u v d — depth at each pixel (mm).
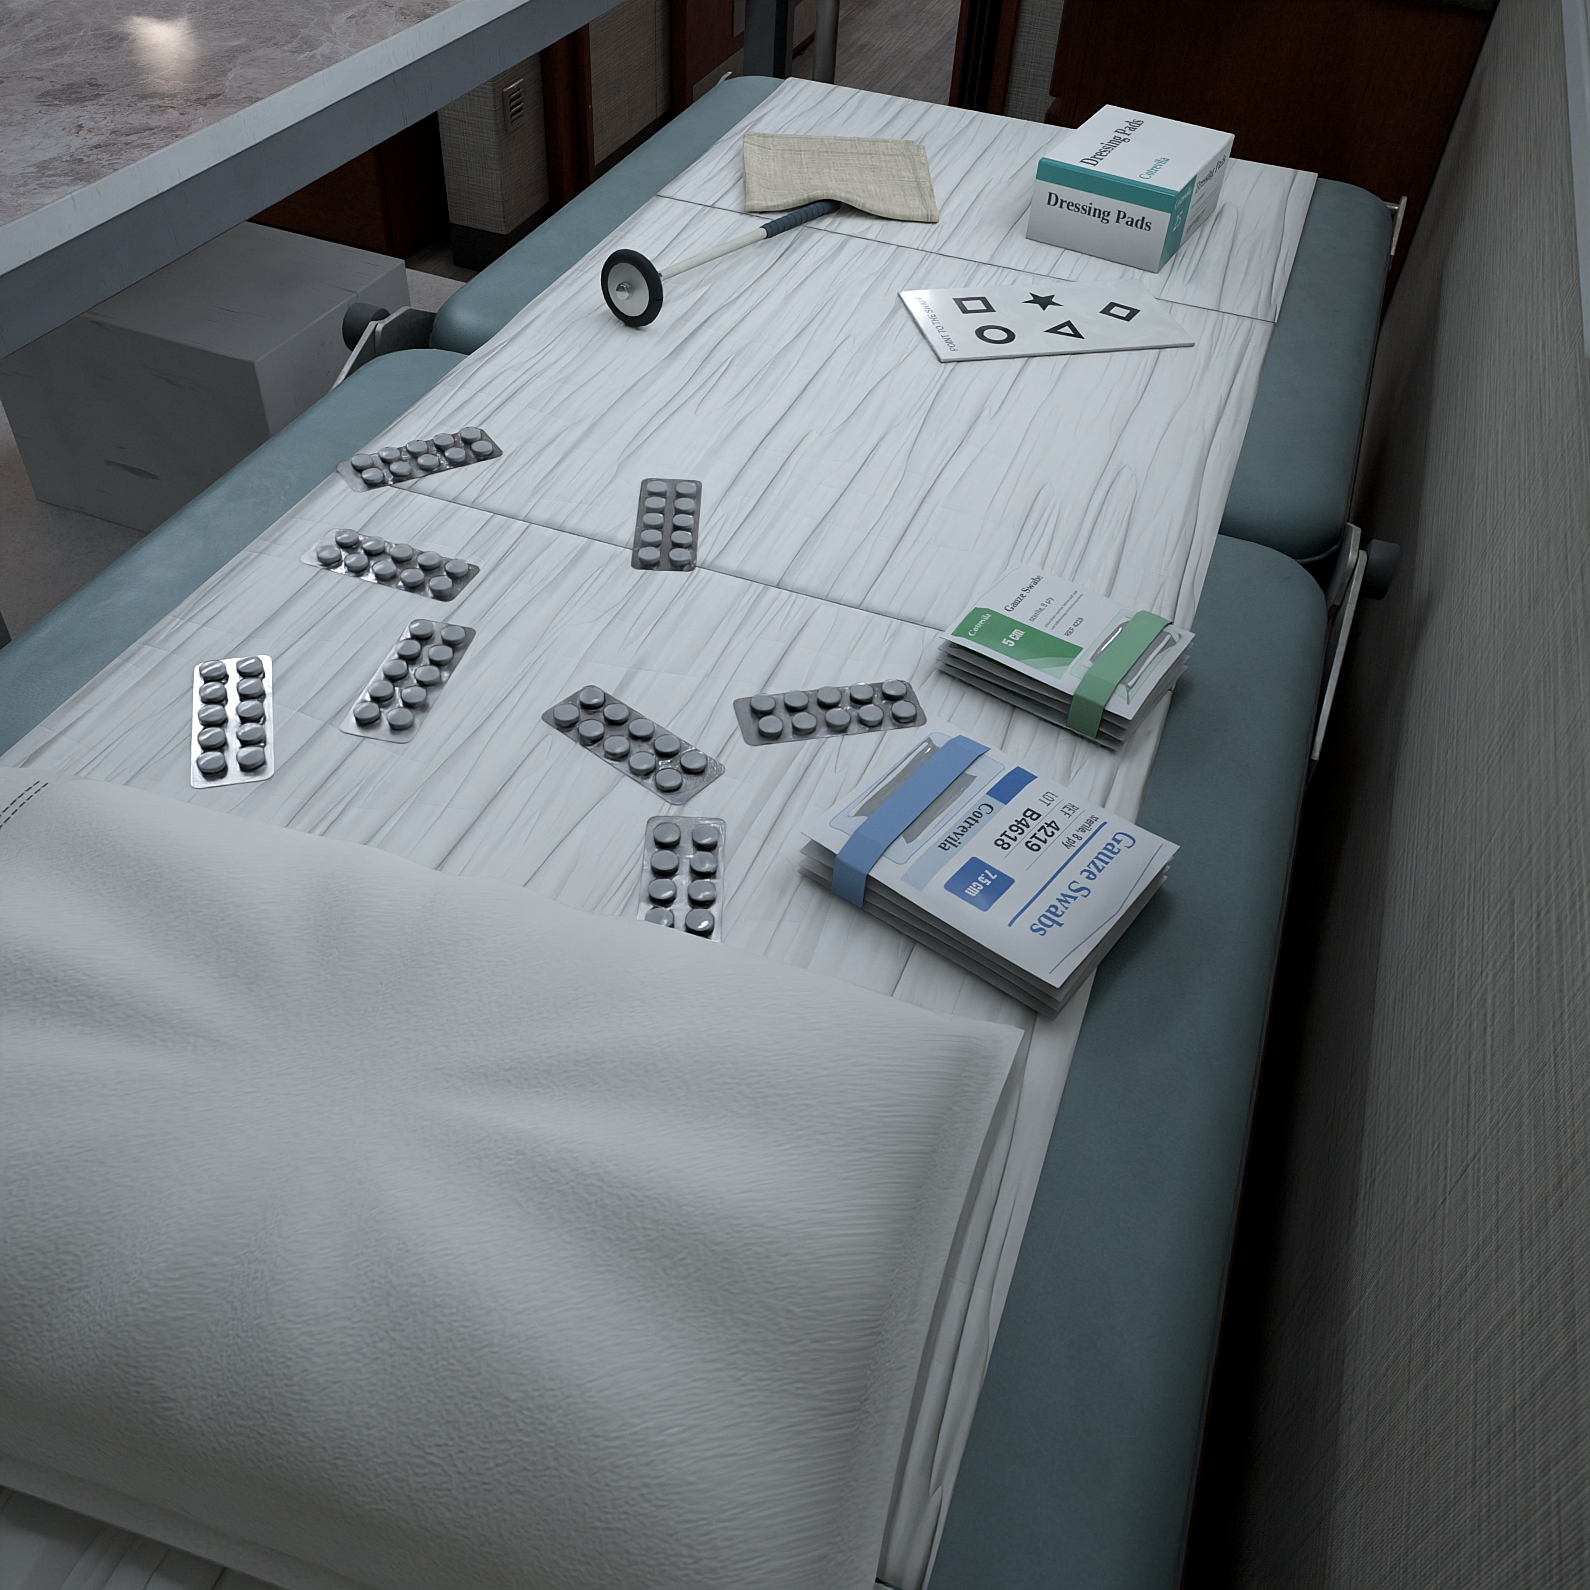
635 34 3065
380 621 752
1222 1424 761
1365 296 1123
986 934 588
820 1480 416
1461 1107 503
